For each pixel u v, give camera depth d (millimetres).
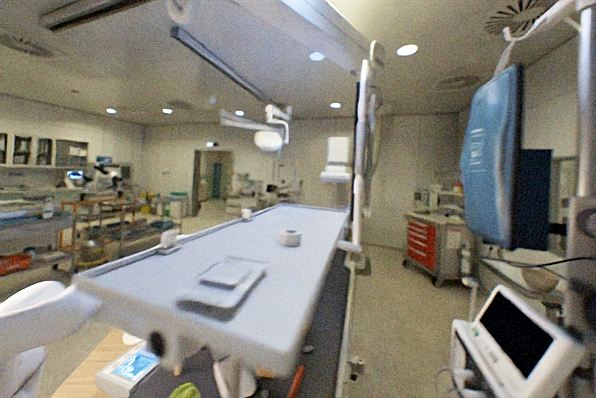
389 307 2635
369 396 1561
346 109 4540
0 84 4080
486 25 1877
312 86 3419
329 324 1040
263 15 1169
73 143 5767
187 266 336
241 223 619
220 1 1770
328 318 1082
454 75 2805
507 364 411
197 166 6900
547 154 423
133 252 3875
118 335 1110
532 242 428
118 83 3718
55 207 2889
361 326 2279
